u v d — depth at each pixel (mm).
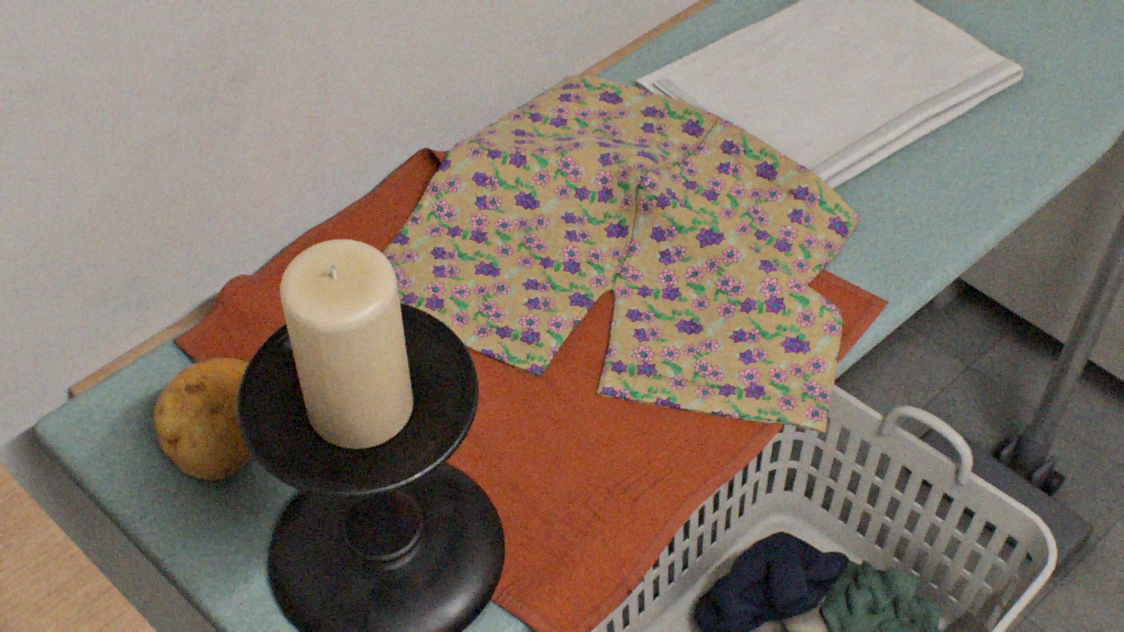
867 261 1232
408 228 1245
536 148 1285
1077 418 2264
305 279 816
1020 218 1276
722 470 1093
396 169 1293
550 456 1100
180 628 1464
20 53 991
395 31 1231
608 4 1415
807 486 2179
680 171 1291
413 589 1002
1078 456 2218
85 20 1013
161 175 1135
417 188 1280
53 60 1012
